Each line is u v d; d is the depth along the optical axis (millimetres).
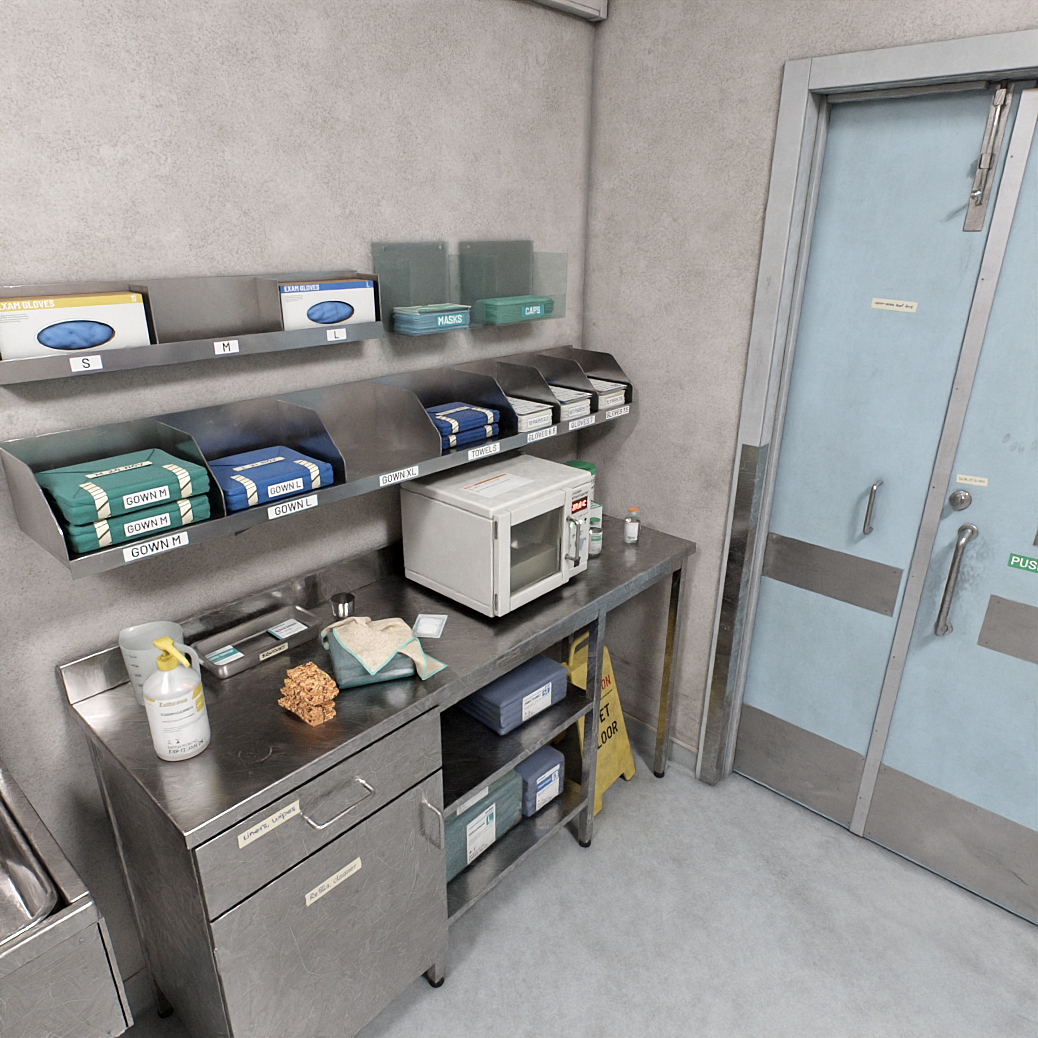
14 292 1246
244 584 1735
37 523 1253
